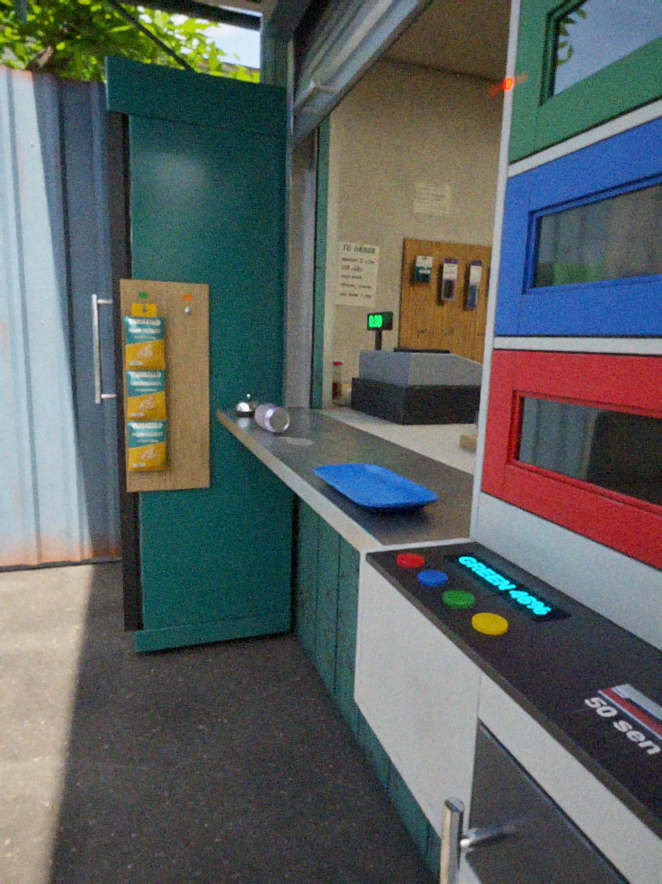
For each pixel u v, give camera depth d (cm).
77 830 131.8
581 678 33.9
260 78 250.5
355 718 163.0
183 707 176.5
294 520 219.7
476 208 291.4
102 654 204.2
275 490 206.4
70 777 147.4
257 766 153.2
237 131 180.7
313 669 199.0
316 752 159.0
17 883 118.7
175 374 186.4
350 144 264.8
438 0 217.1
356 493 87.2
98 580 265.2
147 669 196.0
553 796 29.9
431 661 41.8
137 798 141.4
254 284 190.9
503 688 33.7
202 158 178.7
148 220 176.8
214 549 202.9
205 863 124.5
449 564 50.8
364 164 268.6
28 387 260.0
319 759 156.4
